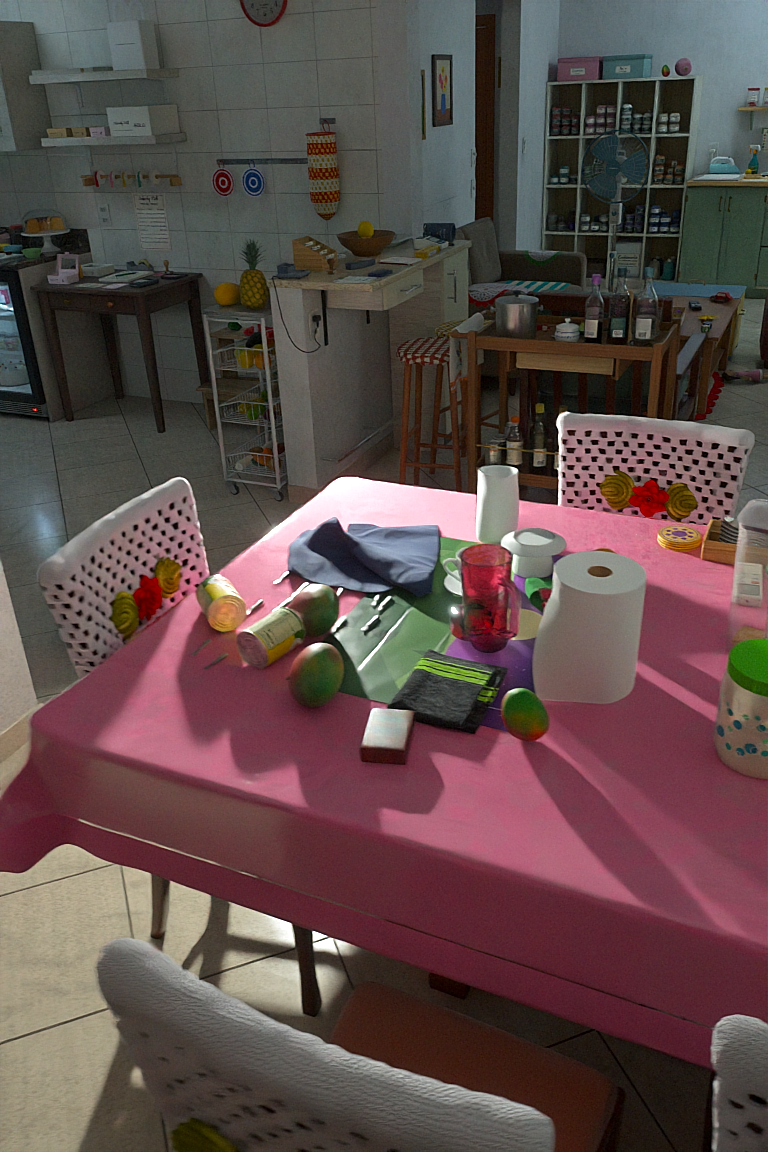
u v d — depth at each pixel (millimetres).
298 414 4093
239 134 4870
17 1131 1736
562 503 2290
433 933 1338
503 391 4079
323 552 2060
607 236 8420
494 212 8752
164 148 5086
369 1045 1337
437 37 5742
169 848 1519
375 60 4424
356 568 2001
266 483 4301
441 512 2245
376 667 1663
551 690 1548
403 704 1525
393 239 4649
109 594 1778
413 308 4519
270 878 1442
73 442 5187
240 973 2026
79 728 1518
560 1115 1237
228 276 5266
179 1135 888
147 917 2174
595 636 1484
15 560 3887
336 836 1314
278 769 1419
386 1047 1333
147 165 5174
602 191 6062
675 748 1433
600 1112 1254
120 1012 893
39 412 5521
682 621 1761
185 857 1511
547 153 8048
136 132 4820
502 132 7418
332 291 3973
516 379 5572
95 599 1724
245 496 4397
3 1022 1942
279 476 4252
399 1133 737
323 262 3978
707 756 1413
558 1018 1898
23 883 2284
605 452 2241
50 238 5472
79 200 5461
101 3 4873
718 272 7660
